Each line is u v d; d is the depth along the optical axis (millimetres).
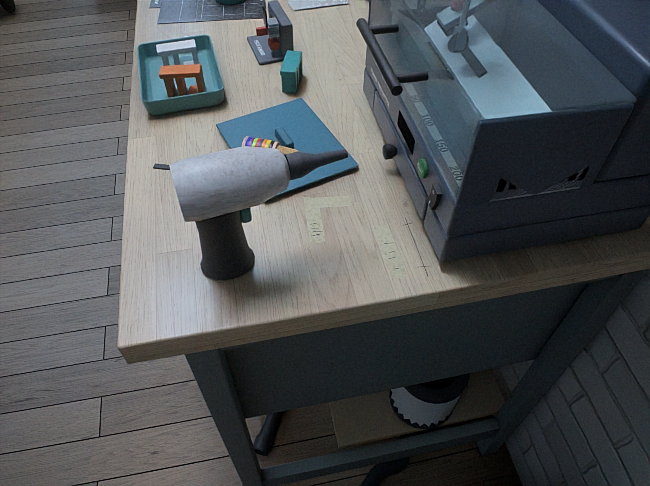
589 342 917
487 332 832
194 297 548
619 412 860
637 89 438
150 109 733
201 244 534
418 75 512
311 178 653
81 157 2035
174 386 1429
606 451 910
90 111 2229
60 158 2031
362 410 1169
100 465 1288
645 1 497
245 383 789
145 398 1405
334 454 1123
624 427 852
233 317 533
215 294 551
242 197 471
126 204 634
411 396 1052
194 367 632
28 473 1271
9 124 2170
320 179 654
